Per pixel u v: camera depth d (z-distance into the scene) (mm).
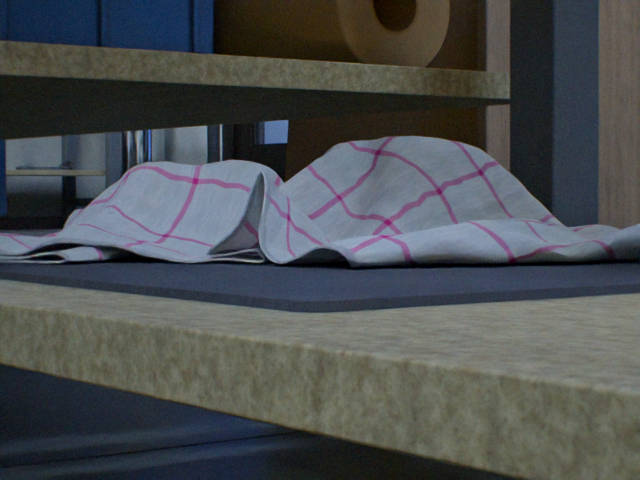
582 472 235
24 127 1390
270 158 5163
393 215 621
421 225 629
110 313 370
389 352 279
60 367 383
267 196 563
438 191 640
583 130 911
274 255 552
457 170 657
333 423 288
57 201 5569
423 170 643
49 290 458
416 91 937
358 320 349
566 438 237
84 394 1244
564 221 903
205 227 633
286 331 321
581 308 383
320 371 291
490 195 664
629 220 1295
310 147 1547
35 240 622
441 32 1025
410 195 631
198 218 637
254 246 582
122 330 356
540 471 242
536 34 906
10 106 1051
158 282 450
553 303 401
